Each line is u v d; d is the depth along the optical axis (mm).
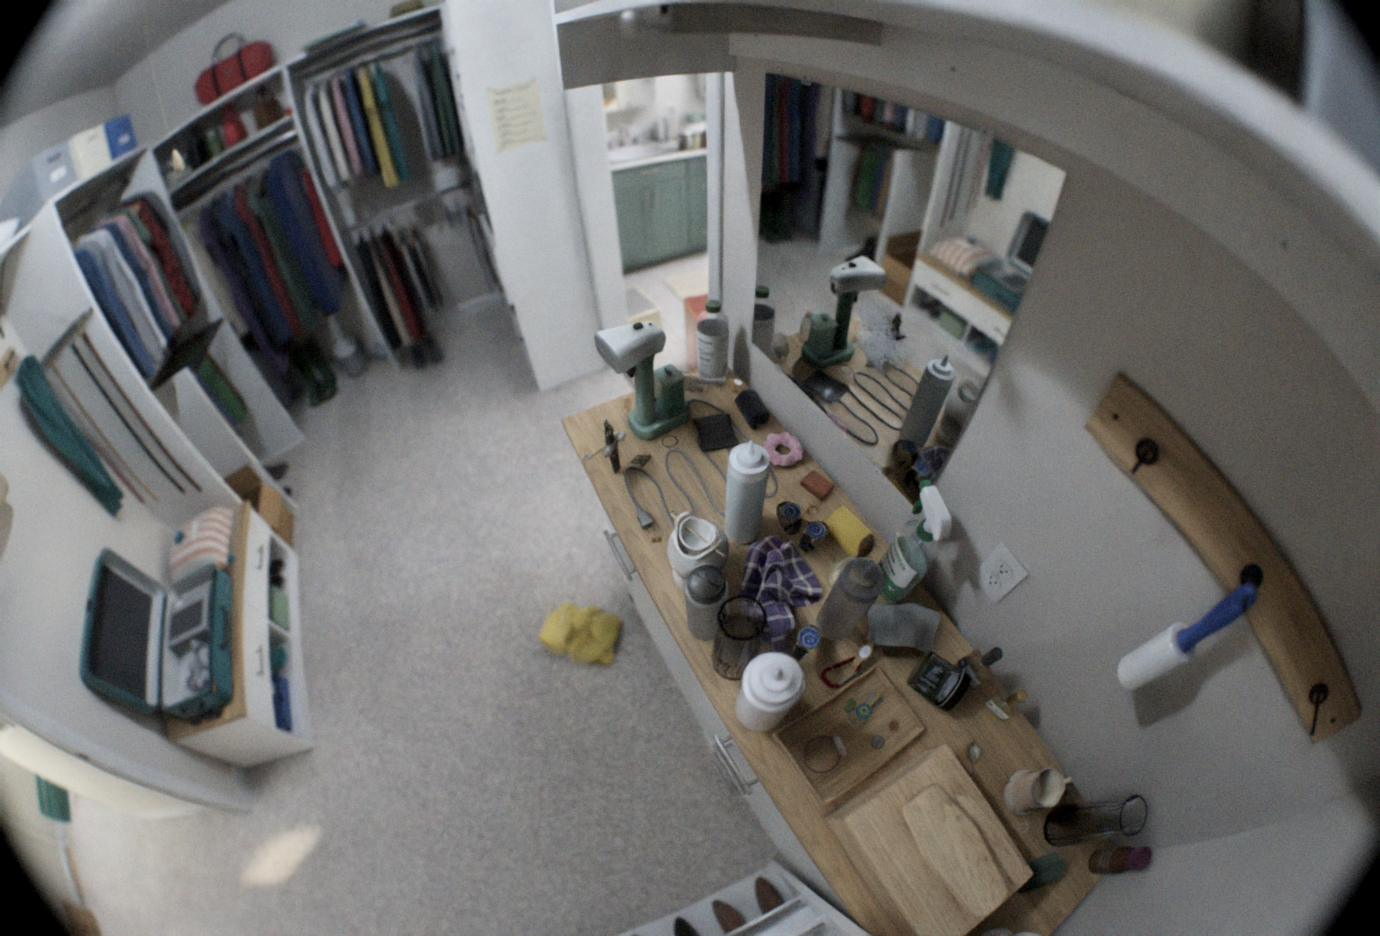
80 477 774
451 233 2724
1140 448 382
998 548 665
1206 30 57
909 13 221
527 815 1286
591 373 2695
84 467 756
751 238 966
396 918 942
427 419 2501
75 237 665
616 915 1070
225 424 1559
